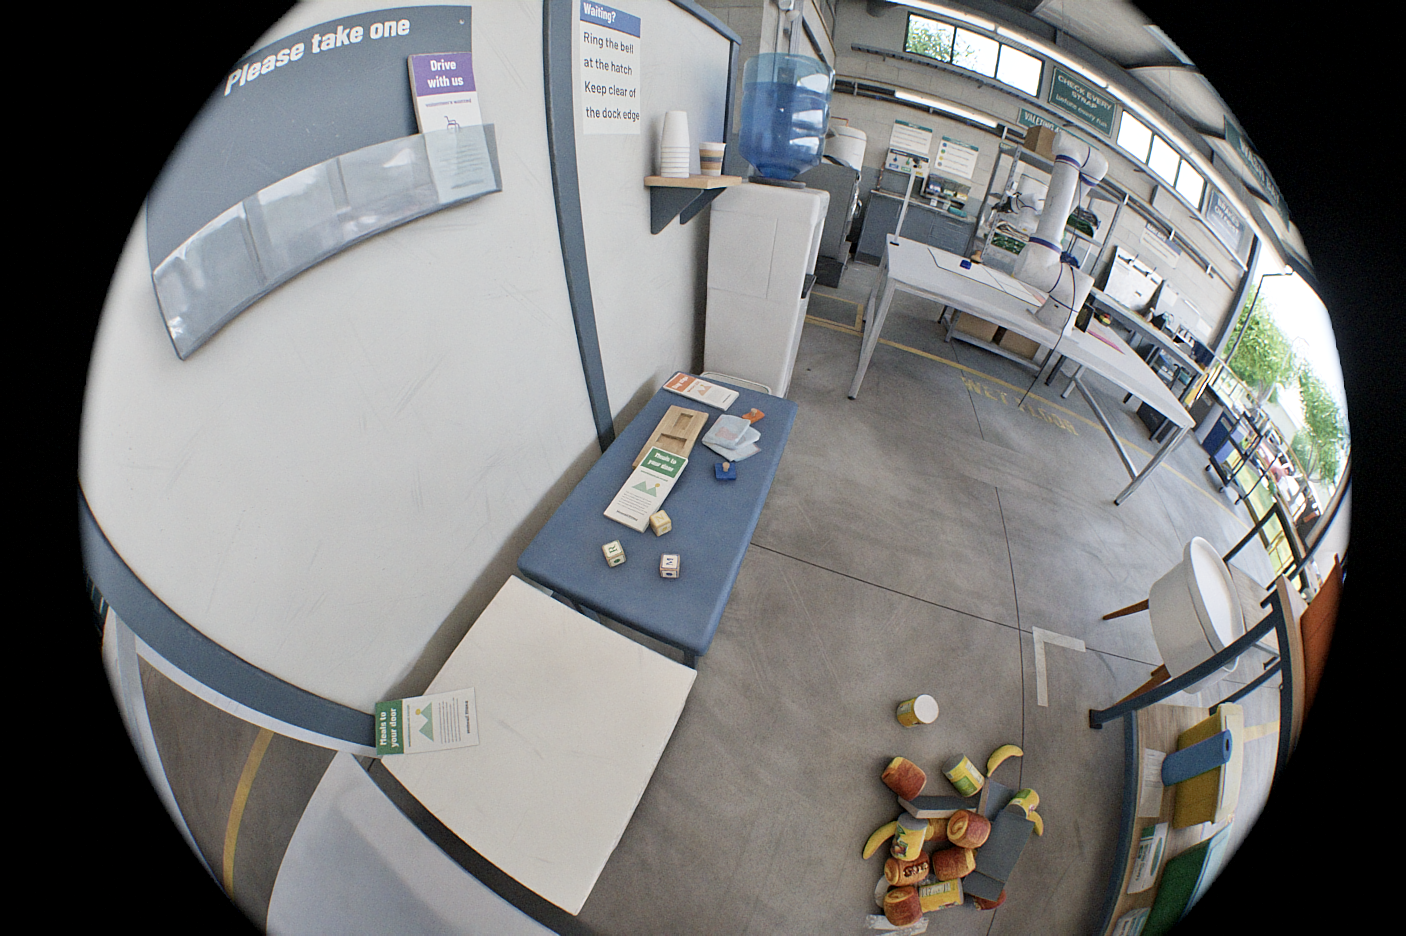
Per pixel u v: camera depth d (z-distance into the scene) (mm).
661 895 554
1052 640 990
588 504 754
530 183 453
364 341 323
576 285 649
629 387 1028
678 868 603
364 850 344
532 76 332
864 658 977
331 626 349
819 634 1025
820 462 1519
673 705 508
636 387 1069
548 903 501
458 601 609
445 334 436
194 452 143
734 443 862
